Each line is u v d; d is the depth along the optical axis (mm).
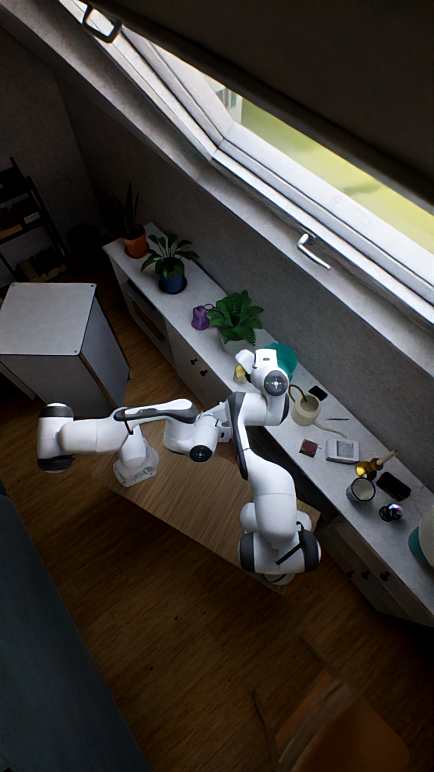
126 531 2070
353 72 242
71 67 905
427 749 1614
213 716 1687
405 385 1243
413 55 191
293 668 1767
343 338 1375
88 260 2921
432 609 1259
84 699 1381
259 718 1681
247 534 936
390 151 296
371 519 1400
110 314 2780
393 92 230
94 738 1271
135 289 2303
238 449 944
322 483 1467
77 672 1466
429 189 286
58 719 1173
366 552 1439
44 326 1652
